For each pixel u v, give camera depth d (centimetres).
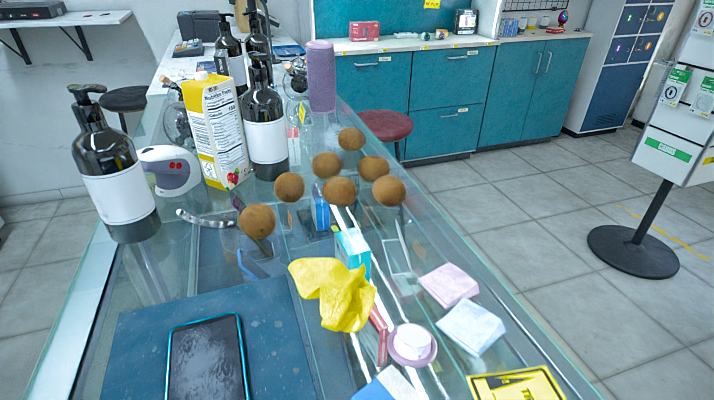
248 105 62.1
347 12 229.5
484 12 240.5
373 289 46.0
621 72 291.7
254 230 53.8
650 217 183.6
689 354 147.4
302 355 40.2
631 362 144.3
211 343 40.2
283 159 69.0
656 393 134.2
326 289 43.5
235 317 43.1
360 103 226.8
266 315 44.5
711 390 135.3
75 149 46.6
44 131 212.6
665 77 161.0
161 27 204.2
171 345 39.9
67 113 211.5
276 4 216.0
